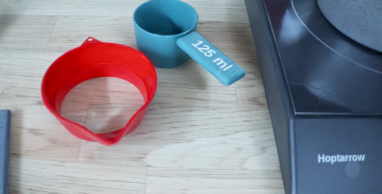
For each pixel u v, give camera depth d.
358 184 0.301
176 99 0.388
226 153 0.349
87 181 0.320
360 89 0.333
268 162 0.345
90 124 0.360
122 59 0.389
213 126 0.369
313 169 0.302
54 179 0.318
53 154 0.335
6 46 0.426
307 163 0.303
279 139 0.334
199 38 0.383
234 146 0.355
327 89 0.330
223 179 0.331
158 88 0.397
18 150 0.334
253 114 0.382
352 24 0.366
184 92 0.395
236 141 0.359
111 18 0.470
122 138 0.352
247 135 0.364
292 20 0.395
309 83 0.333
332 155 0.306
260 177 0.334
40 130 0.351
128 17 0.473
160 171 0.332
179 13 0.431
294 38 0.374
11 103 0.370
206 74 0.415
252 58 0.437
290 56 0.356
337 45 0.373
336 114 0.313
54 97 0.359
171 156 0.343
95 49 0.383
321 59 0.356
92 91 0.388
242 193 0.322
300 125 0.310
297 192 0.297
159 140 0.354
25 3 0.485
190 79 0.408
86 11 0.478
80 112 0.369
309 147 0.306
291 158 0.305
